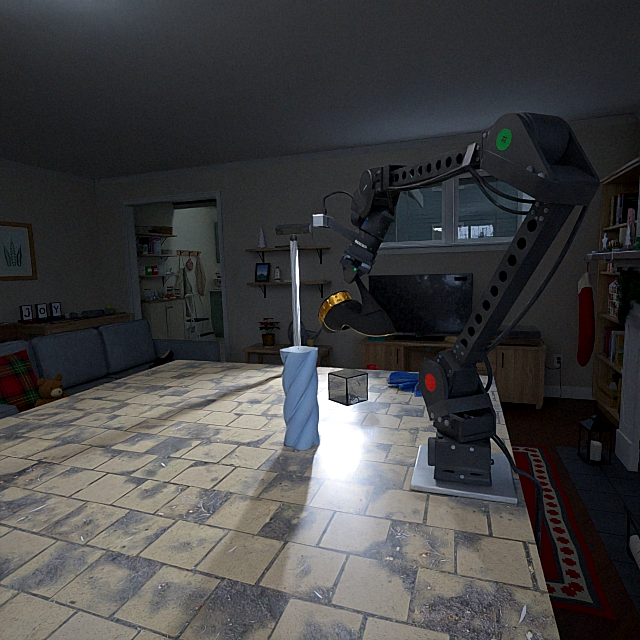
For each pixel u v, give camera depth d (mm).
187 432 964
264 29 2095
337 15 1996
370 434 923
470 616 440
